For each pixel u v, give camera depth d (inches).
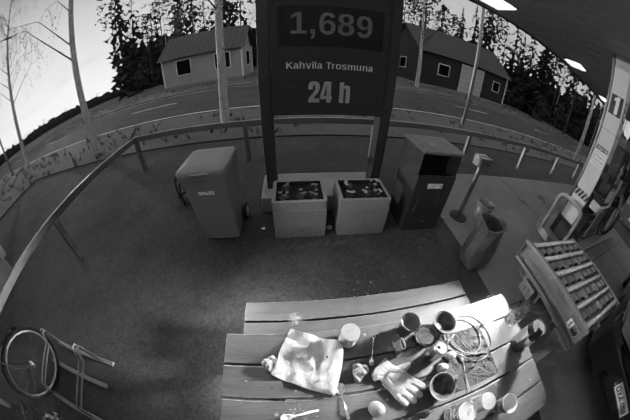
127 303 62.78
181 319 61.83
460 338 32.56
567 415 21.37
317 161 145.55
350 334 31.40
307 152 156.45
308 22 59.39
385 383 27.63
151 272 74.73
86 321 52.86
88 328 51.09
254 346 33.02
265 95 76.59
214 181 70.03
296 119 131.13
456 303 49.99
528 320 56.48
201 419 39.38
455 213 105.87
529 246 47.95
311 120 132.35
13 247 68.98
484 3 67.79
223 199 75.71
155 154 163.78
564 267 40.50
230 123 128.04
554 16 34.64
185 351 53.89
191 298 68.25
